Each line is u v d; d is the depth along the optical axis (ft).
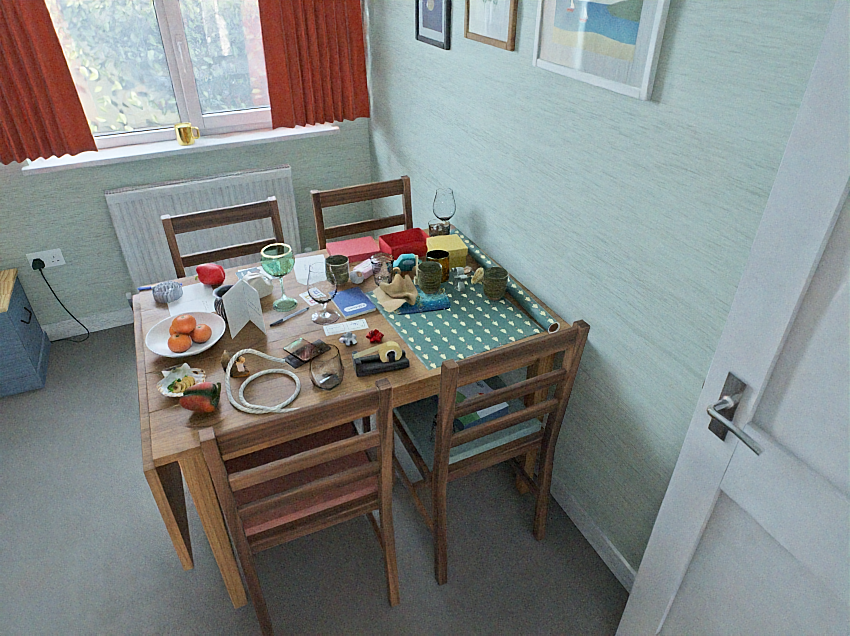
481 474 7.299
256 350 5.432
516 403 6.129
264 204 7.064
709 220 4.020
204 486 4.804
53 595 5.954
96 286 9.589
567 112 5.143
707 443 3.800
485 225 7.055
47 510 6.837
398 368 5.168
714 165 3.877
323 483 4.568
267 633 5.246
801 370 3.104
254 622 5.728
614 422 5.588
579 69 4.829
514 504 6.914
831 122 2.623
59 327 9.626
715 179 3.896
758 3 3.339
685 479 4.074
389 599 5.858
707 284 4.167
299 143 9.819
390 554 5.450
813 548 3.239
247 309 5.790
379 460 4.717
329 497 5.113
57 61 7.652
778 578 3.573
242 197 9.564
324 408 4.036
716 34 3.632
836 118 2.599
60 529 6.619
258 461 5.462
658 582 4.643
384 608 5.849
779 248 3.007
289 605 5.875
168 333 5.563
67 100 7.927
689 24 3.793
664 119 4.171
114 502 6.938
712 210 3.977
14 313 8.274
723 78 3.661
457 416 4.788
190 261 6.958
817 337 2.977
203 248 9.711
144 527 6.646
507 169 6.290
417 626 5.696
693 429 3.888
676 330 4.554
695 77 3.849
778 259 3.027
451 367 4.339
